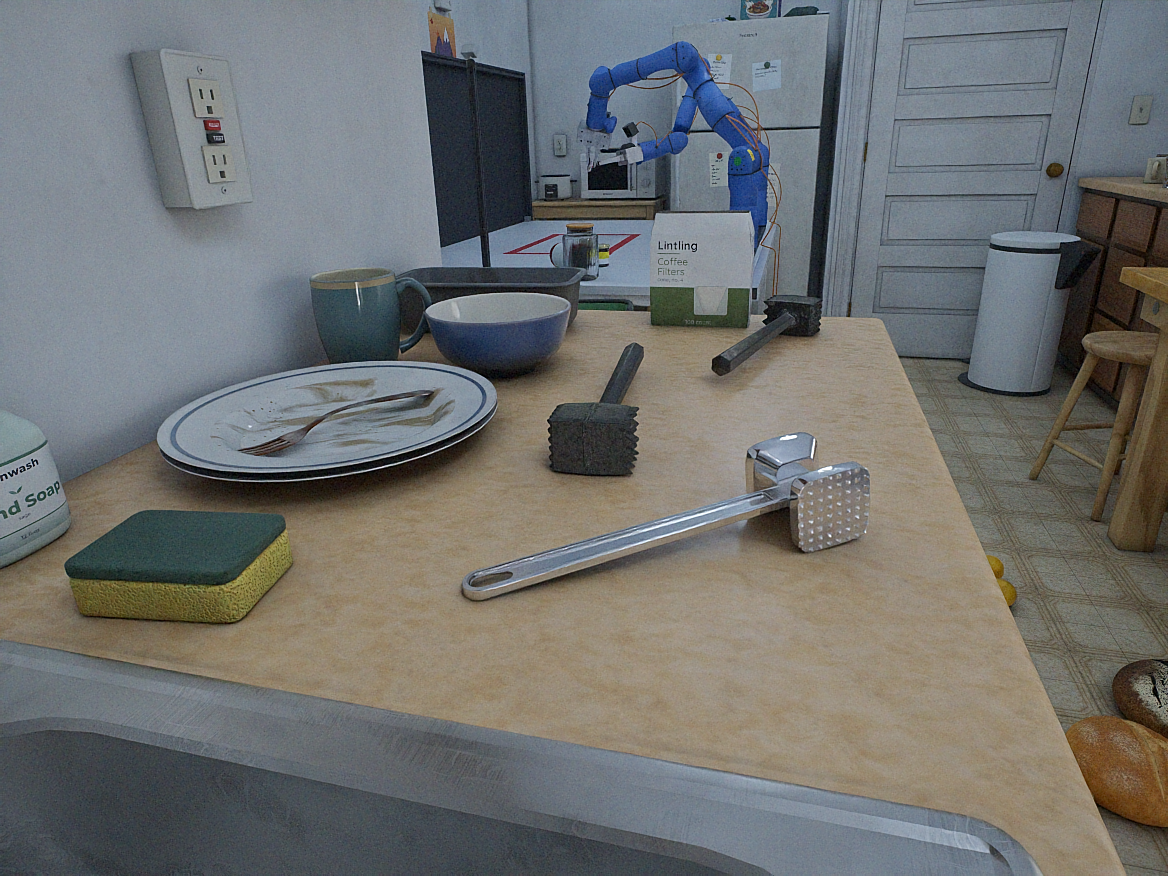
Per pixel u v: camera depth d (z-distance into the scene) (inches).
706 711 12.48
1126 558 82.10
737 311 36.89
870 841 10.00
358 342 30.02
